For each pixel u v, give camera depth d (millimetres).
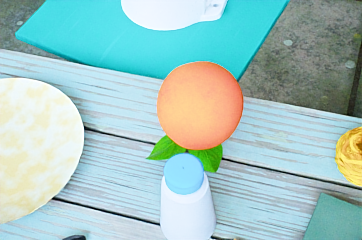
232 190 676
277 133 719
